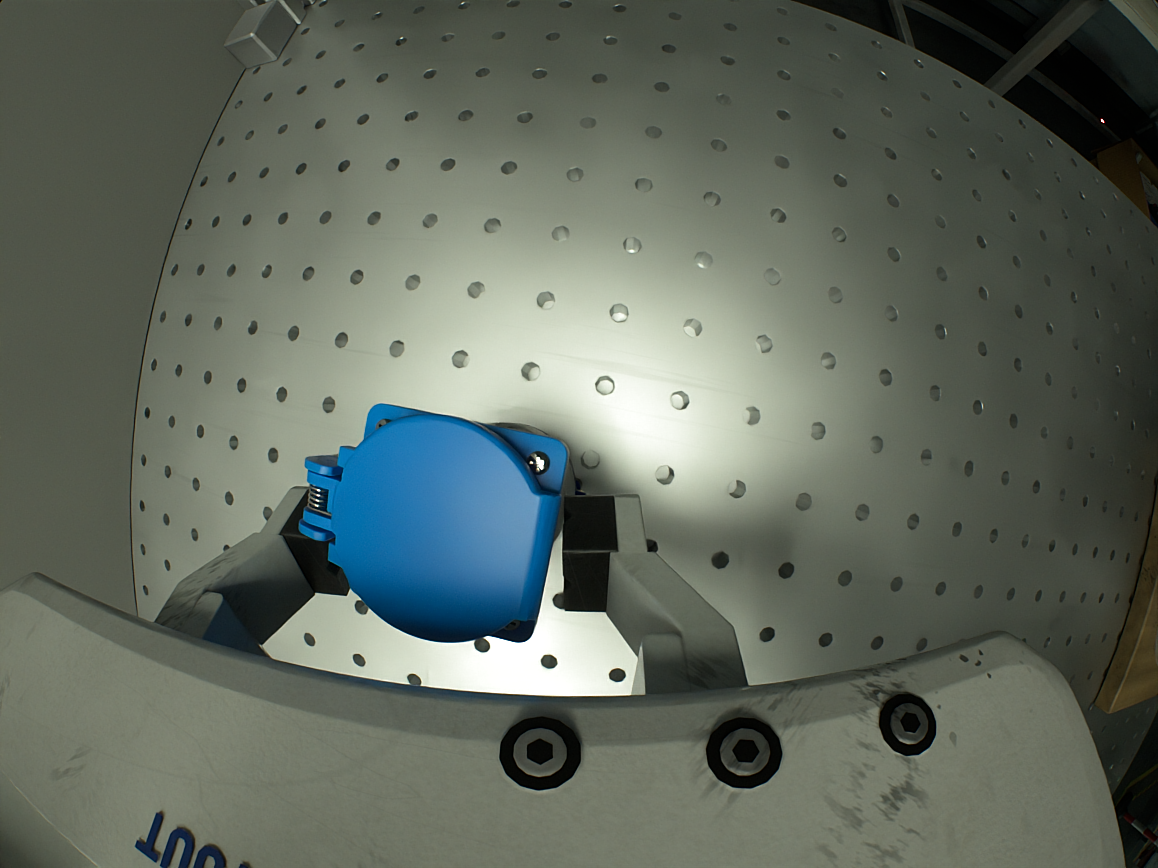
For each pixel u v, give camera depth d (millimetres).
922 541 146
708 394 151
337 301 160
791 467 150
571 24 152
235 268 163
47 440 113
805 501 155
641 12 150
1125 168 544
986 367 143
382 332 158
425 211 157
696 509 152
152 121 123
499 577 67
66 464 125
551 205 154
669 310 152
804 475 150
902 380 146
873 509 148
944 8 787
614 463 154
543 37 153
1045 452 141
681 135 150
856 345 147
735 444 151
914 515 150
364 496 68
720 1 147
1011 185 139
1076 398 138
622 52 151
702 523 152
